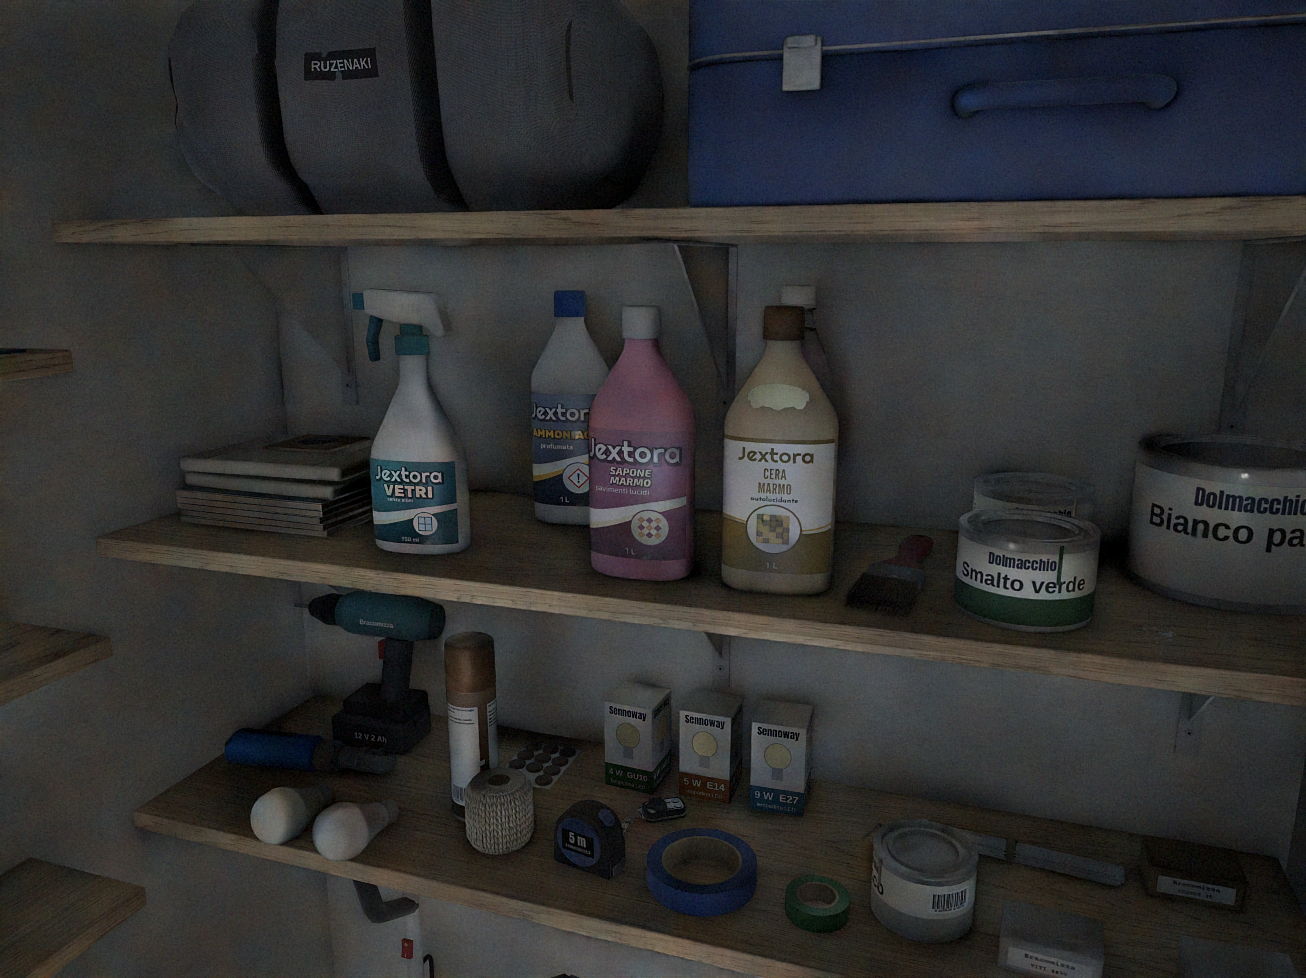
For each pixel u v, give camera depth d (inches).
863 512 43.25
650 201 43.34
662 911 37.29
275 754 46.98
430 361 48.81
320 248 47.00
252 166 37.17
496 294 46.81
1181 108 25.05
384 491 38.23
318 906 58.48
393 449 37.76
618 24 34.15
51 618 39.95
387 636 48.34
